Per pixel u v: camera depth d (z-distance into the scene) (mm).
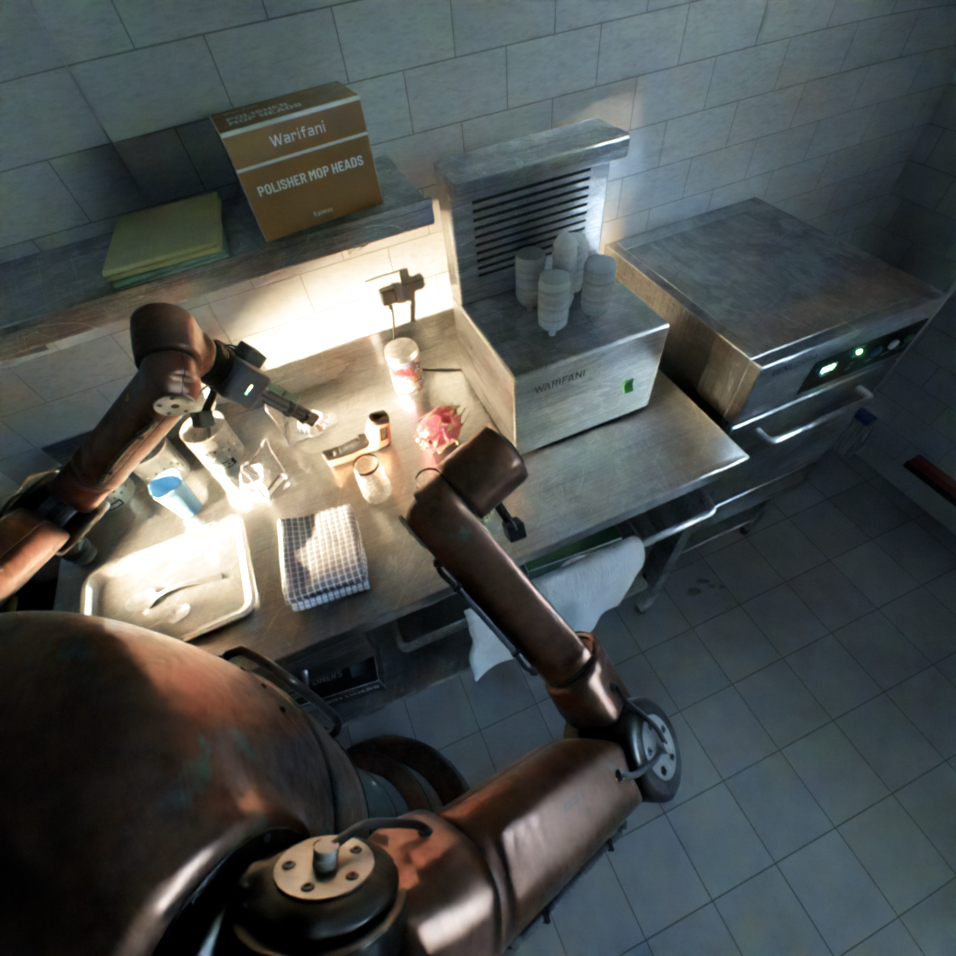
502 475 489
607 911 1232
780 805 1325
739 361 949
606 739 510
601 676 521
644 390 1020
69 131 725
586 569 927
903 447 1798
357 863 293
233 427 1187
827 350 949
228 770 320
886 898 1189
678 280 1099
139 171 792
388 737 1383
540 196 880
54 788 270
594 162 818
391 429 1125
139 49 691
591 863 422
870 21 1086
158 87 728
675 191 1227
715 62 1024
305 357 1166
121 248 710
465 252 906
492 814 368
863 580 1675
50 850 252
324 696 1318
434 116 900
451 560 496
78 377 996
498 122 950
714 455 985
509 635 516
